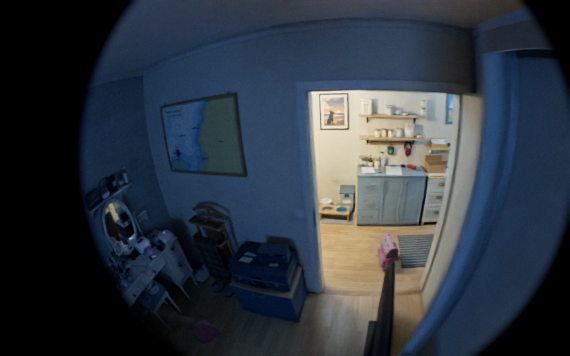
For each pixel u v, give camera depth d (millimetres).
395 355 1236
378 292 2046
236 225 1974
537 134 188
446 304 409
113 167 1334
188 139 1756
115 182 1275
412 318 1633
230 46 1466
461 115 1372
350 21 1286
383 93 3009
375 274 2320
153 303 1148
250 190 1816
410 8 979
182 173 1904
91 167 999
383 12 1107
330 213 3375
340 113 3494
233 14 957
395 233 3038
